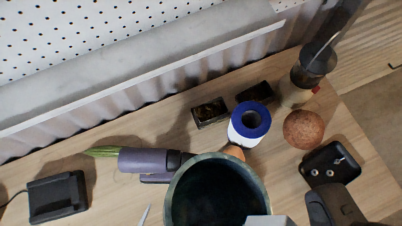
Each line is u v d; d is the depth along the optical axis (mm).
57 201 742
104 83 484
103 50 508
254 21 523
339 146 794
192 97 872
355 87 1795
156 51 505
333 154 796
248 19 525
